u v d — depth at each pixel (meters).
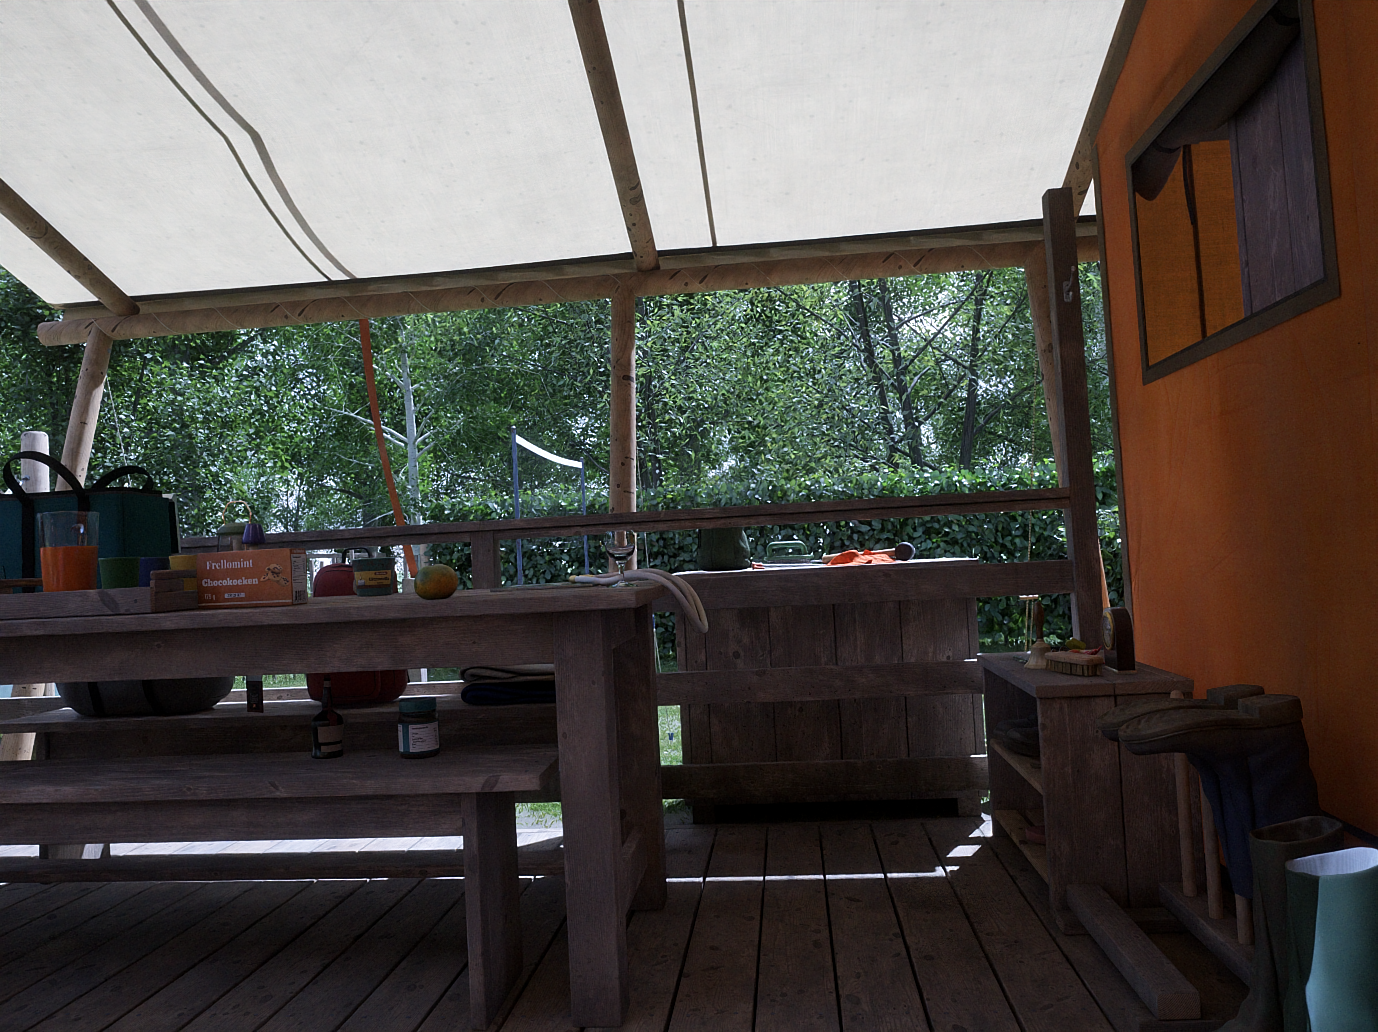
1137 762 2.153
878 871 2.550
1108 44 2.942
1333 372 1.730
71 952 2.259
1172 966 1.716
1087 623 2.824
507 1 2.760
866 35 2.882
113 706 2.824
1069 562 2.856
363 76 2.977
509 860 1.987
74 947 2.290
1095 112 2.887
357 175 3.358
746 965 2.011
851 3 2.769
